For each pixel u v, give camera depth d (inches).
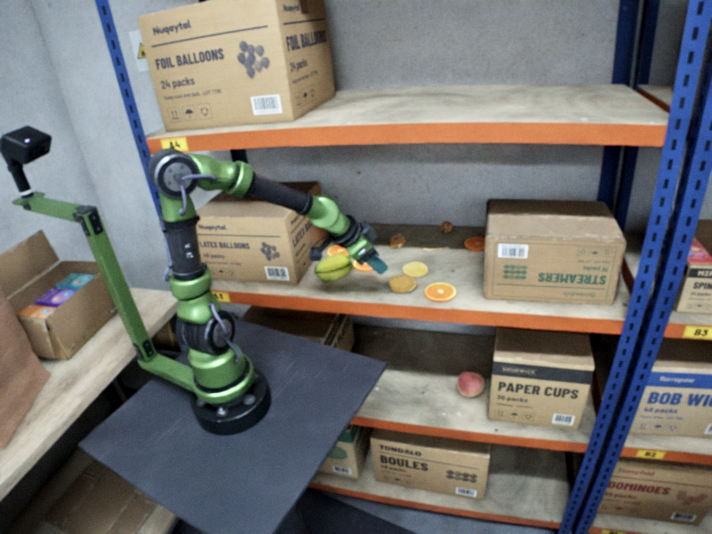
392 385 57.00
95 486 60.27
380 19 46.09
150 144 41.18
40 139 34.54
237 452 33.35
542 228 38.39
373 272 48.37
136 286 79.72
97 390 42.65
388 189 56.36
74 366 45.22
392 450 58.42
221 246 47.71
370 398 55.47
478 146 50.43
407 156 53.44
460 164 52.13
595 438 44.77
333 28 47.89
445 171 53.09
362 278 47.56
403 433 58.54
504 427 49.13
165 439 34.92
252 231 45.58
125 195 69.08
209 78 38.12
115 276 34.20
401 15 45.31
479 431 49.13
